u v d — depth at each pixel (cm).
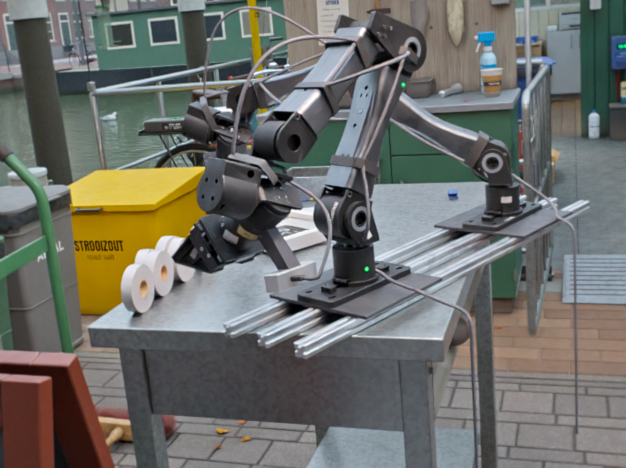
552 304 354.7
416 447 118.9
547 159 374.3
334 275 125.5
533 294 283.1
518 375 291.2
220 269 116.7
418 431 118.1
